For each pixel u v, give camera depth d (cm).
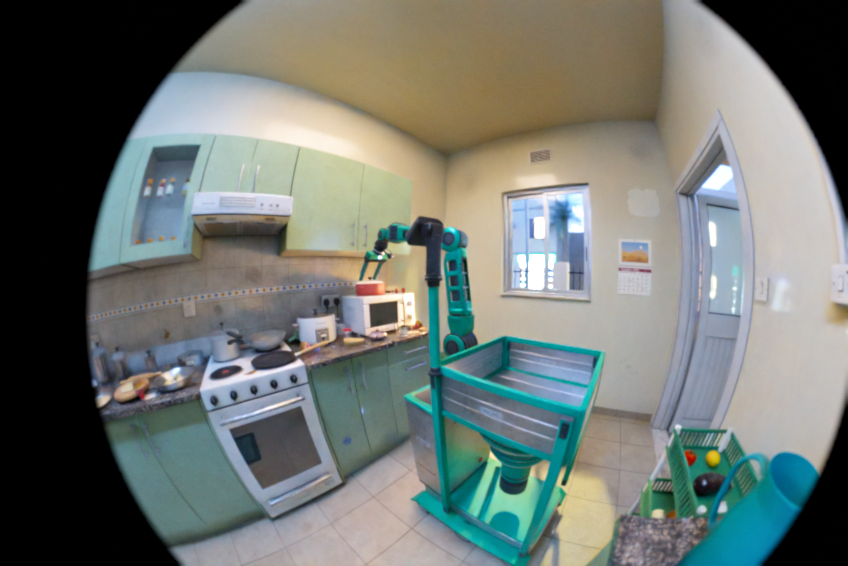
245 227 74.0
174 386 30.5
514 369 99.9
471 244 239.1
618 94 97.2
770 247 26.1
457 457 87.1
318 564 41.2
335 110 113.5
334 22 34.0
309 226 101.9
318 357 95.8
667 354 143.5
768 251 27.6
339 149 129.9
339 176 110.6
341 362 104.8
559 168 174.6
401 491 104.3
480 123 173.4
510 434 51.4
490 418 54.5
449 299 91.8
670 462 46.1
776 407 18.0
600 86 95.6
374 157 159.4
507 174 204.0
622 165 141.9
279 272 112.0
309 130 103.1
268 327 108.0
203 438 36.8
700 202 97.6
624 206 149.8
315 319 109.5
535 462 65.3
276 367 76.0
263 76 47.8
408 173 196.0
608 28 38.5
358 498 92.3
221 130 46.3
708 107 32.7
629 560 12.8
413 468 125.7
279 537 45.3
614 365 172.2
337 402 102.1
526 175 193.5
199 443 34.1
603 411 179.0
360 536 66.7
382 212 144.7
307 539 52.9
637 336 158.7
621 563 12.8
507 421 51.5
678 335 126.9
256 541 34.1
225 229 65.7
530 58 84.1
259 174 68.0
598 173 156.0
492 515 74.3
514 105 142.0
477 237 233.8
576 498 94.2
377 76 96.3
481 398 56.0
